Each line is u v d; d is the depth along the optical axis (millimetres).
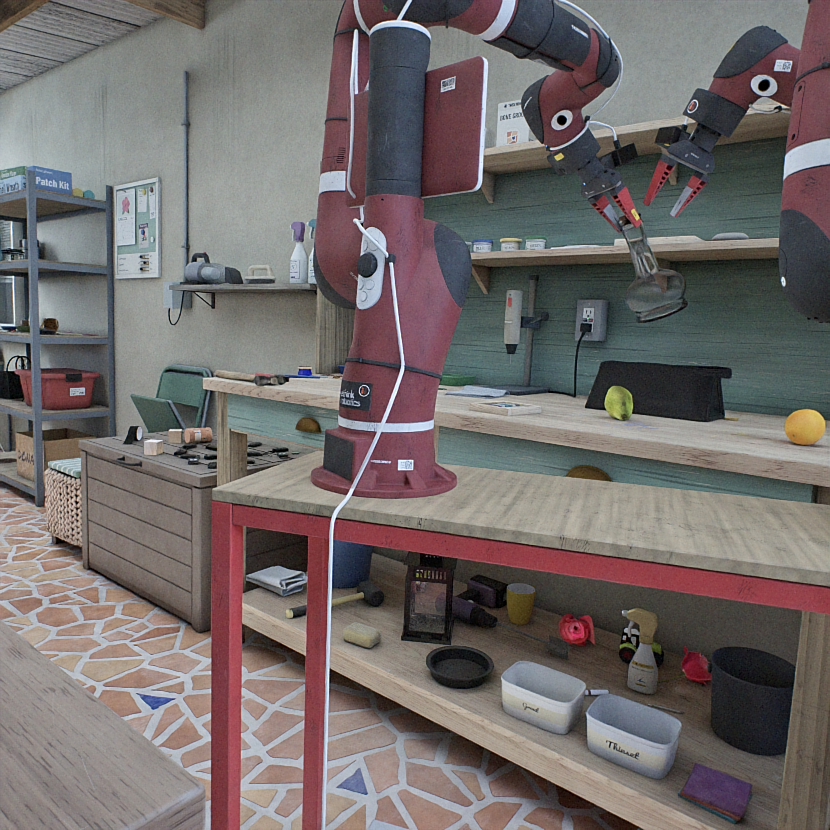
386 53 848
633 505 867
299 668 2098
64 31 3608
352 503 821
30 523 3421
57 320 4421
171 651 2172
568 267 2050
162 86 3438
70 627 2305
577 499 887
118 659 2107
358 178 973
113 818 247
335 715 1851
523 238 2143
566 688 1612
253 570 2453
